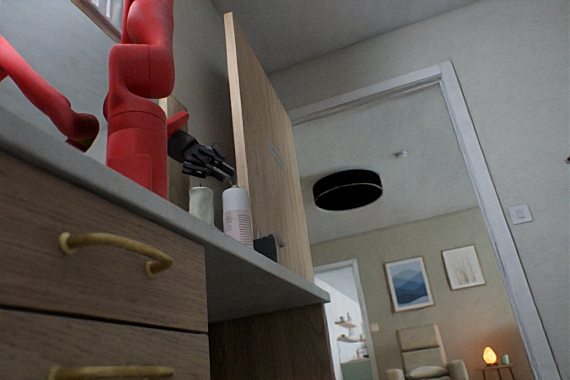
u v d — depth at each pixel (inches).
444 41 101.88
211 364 51.68
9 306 13.86
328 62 111.16
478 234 230.84
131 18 34.30
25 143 15.13
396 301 232.73
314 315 49.53
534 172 85.18
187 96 70.29
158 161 26.50
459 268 227.74
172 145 43.02
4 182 14.52
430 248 236.70
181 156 42.96
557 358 73.71
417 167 181.48
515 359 206.15
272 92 94.02
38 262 15.00
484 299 219.30
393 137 156.30
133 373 15.49
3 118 14.53
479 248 228.30
